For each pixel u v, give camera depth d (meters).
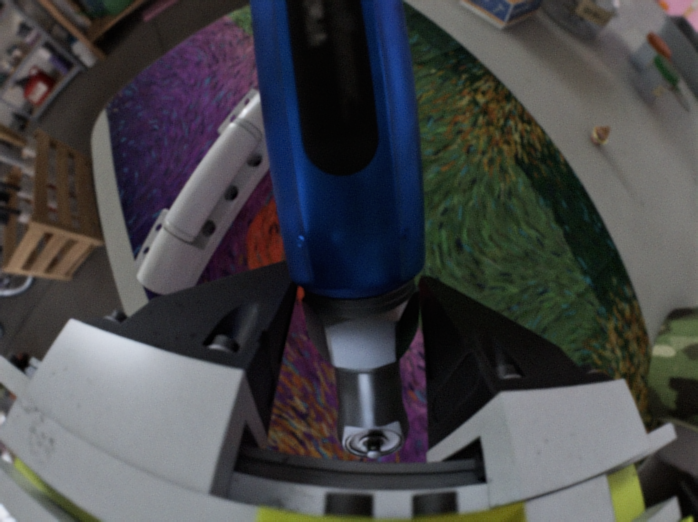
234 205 0.167
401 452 0.148
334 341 0.081
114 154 0.195
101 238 0.990
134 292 0.176
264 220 0.173
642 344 0.138
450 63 0.179
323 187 0.059
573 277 0.152
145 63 1.170
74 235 0.830
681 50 0.130
